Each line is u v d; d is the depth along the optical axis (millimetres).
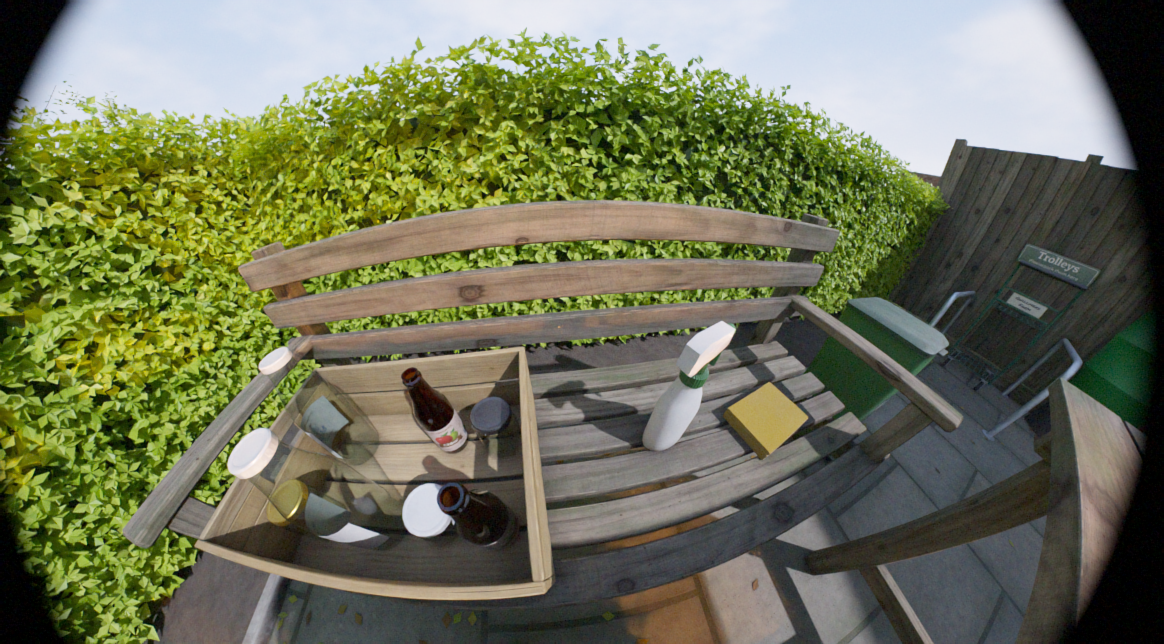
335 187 622
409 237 304
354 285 859
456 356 363
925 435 529
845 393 518
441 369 370
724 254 1094
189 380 366
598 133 712
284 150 518
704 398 473
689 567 218
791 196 868
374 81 425
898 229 1027
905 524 198
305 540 199
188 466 119
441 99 576
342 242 284
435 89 513
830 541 396
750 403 403
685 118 690
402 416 422
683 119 693
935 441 486
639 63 529
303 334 388
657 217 333
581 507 303
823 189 804
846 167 765
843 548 294
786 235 366
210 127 333
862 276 1191
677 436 344
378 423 401
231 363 548
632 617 371
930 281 1047
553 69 530
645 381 520
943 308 650
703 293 1198
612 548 525
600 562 237
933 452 456
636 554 242
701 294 1179
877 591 186
